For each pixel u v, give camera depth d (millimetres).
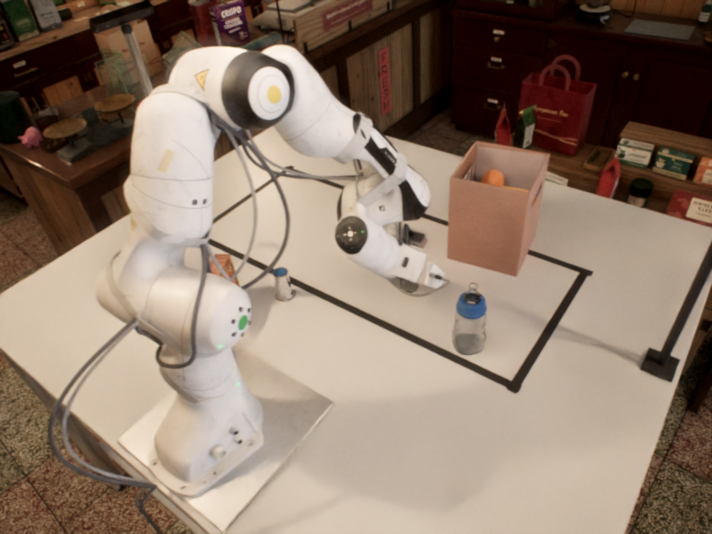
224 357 863
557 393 1036
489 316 1198
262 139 1903
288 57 794
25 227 3219
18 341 1241
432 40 3500
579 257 1323
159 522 1818
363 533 865
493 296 1244
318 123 853
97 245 1500
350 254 994
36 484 1953
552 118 2003
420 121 3788
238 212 1572
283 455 966
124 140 2014
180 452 905
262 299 1290
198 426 909
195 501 912
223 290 748
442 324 1190
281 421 1020
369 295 1275
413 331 1181
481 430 988
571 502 878
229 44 2568
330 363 1130
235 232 1500
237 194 1645
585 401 1018
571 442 957
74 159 1905
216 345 748
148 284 762
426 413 1024
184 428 912
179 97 699
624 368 1068
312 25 2537
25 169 2102
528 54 3069
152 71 2492
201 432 908
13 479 1974
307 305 1264
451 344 1146
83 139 1955
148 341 1213
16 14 2991
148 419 1043
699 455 1860
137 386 1119
